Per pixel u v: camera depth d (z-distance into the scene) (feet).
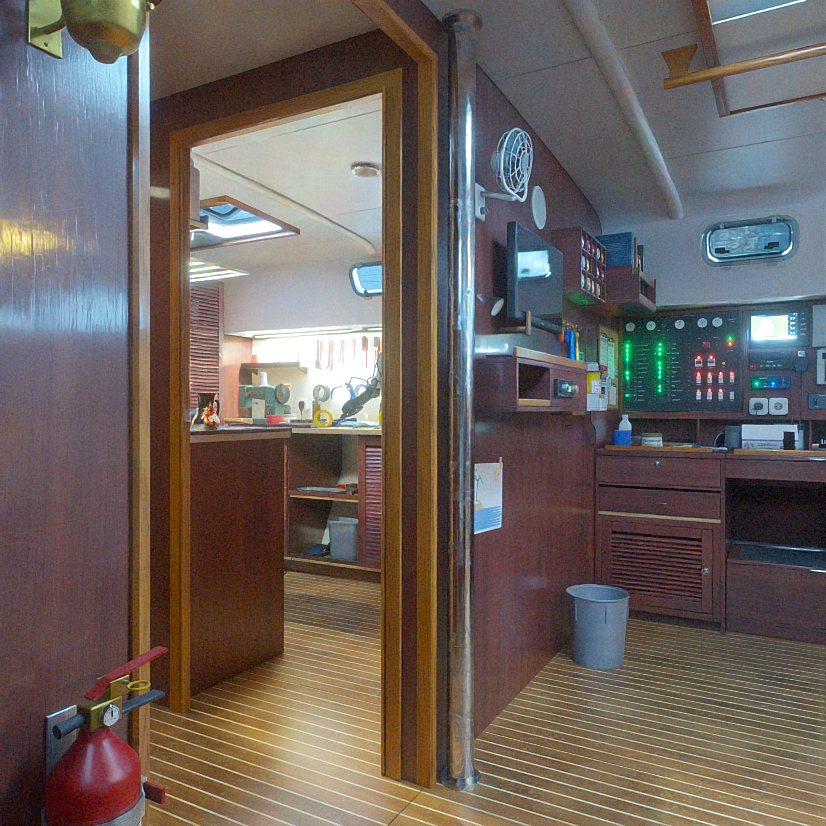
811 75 6.608
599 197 10.195
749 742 6.669
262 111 6.683
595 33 6.010
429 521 5.827
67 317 2.911
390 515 5.990
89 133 2.999
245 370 16.284
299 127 8.160
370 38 6.112
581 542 10.111
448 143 5.915
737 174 9.220
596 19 5.830
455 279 5.849
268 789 5.823
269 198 10.697
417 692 5.899
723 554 9.881
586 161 8.978
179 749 6.506
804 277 10.200
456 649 5.863
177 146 7.260
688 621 10.196
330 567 13.240
